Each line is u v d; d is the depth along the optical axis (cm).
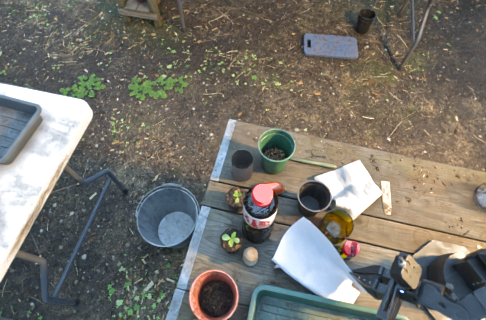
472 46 233.0
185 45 229.7
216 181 92.0
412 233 84.8
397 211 87.7
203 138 192.5
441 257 78.0
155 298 150.3
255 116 200.5
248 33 236.2
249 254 75.1
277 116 200.5
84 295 150.6
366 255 82.0
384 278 64.2
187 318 74.8
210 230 84.8
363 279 65.2
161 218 166.0
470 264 67.6
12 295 150.1
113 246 161.6
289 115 201.0
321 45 227.4
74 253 137.8
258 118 199.8
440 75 218.7
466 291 70.3
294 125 197.4
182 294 77.2
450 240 84.0
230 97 207.4
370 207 88.2
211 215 86.8
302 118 200.0
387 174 93.1
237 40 232.6
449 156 188.3
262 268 80.3
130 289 152.0
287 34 236.3
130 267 156.9
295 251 76.2
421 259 80.7
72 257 137.0
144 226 148.6
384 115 202.1
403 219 86.6
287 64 221.2
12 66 219.5
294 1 254.5
